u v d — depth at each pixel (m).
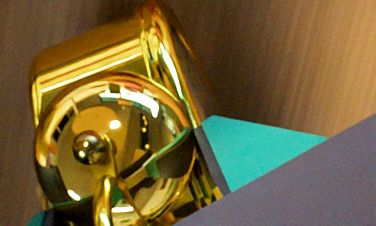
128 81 0.144
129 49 0.164
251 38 0.214
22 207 0.230
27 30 0.218
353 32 0.212
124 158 0.138
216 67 0.217
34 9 0.216
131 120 0.139
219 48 0.215
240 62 0.216
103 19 0.216
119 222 0.142
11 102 0.223
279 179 0.050
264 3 0.212
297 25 0.213
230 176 0.112
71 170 0.140
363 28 0.212
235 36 0.214
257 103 0.218
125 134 0.139
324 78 0.216
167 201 0.142
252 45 0.215
